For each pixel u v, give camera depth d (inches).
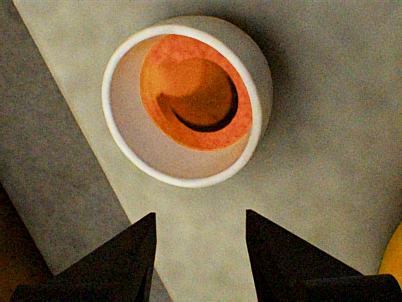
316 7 12.32
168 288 15.49
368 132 12.80
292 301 7.10
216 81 12.19
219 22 11.76
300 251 8.00
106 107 12.11
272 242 8.26
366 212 13.35
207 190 14.29
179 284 15.33
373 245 13.53
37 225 61.83
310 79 12.80
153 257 9.16
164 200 14.70
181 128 12.73
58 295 6.55
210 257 14.83
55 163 58.90
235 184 14.04
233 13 12.84
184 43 12.13
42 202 60.77
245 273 14.68
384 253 12.62
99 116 14.50
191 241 14.84
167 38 12.19
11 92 57.85
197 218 14.60
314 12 12.36
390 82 12.36
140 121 12.67
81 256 61.45
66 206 60.09
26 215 61.84
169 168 12.39
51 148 58.51
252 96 11.20
